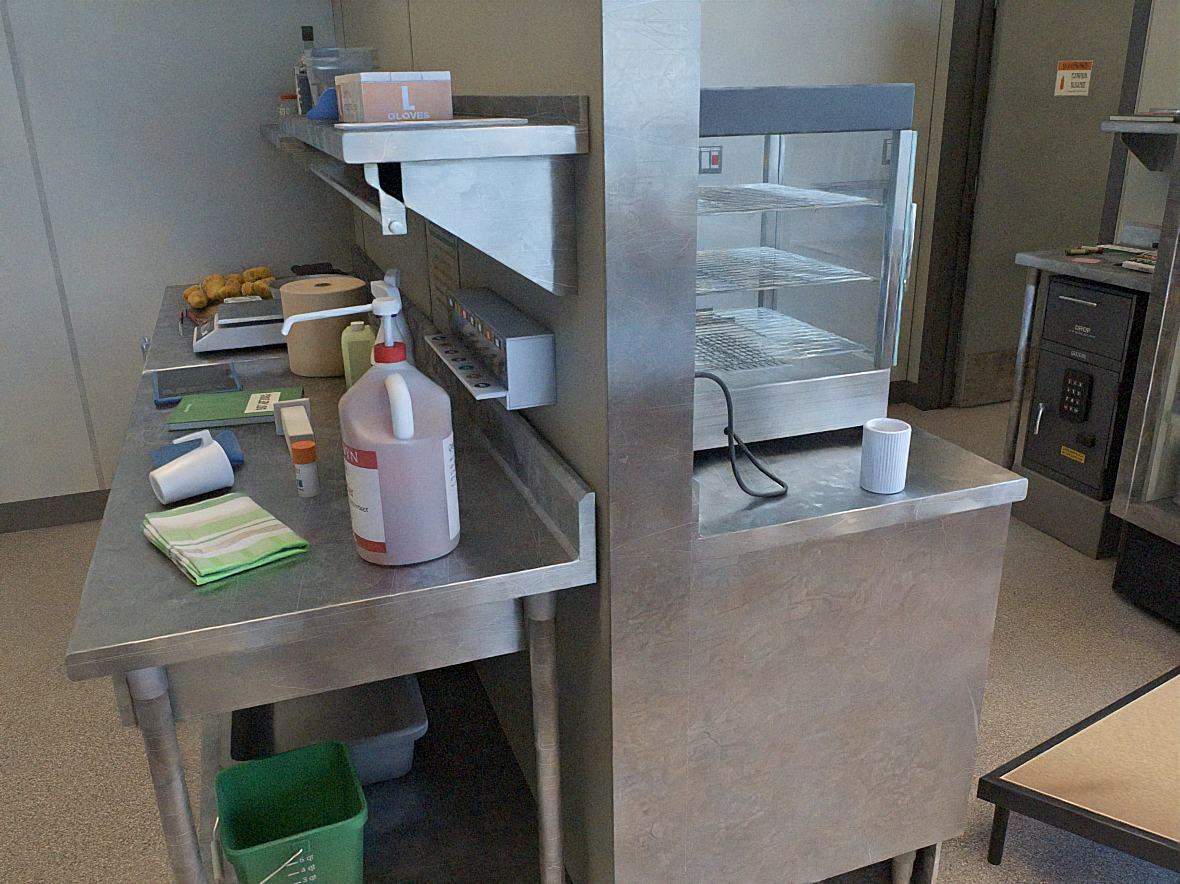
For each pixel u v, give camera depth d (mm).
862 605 1569
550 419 1519
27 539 3541
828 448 1748
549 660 1443
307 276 3033
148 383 2240
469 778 1885
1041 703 2484
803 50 4068
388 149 1110
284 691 1380
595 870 1634
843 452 1728
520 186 1233
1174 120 3049
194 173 3429
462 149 1139
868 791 1718
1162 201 3346
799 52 4064
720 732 1551
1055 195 4506
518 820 1774
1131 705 2132
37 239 3327
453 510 1369
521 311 1581
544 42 1300
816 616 1542
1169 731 2043
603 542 1353
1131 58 3378
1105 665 2638
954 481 1592
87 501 3661
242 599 1267
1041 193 4475
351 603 1254
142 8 3216
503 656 2118
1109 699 2493
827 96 1561
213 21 3299
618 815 1484
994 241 4470
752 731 1574
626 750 1448
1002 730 2384
